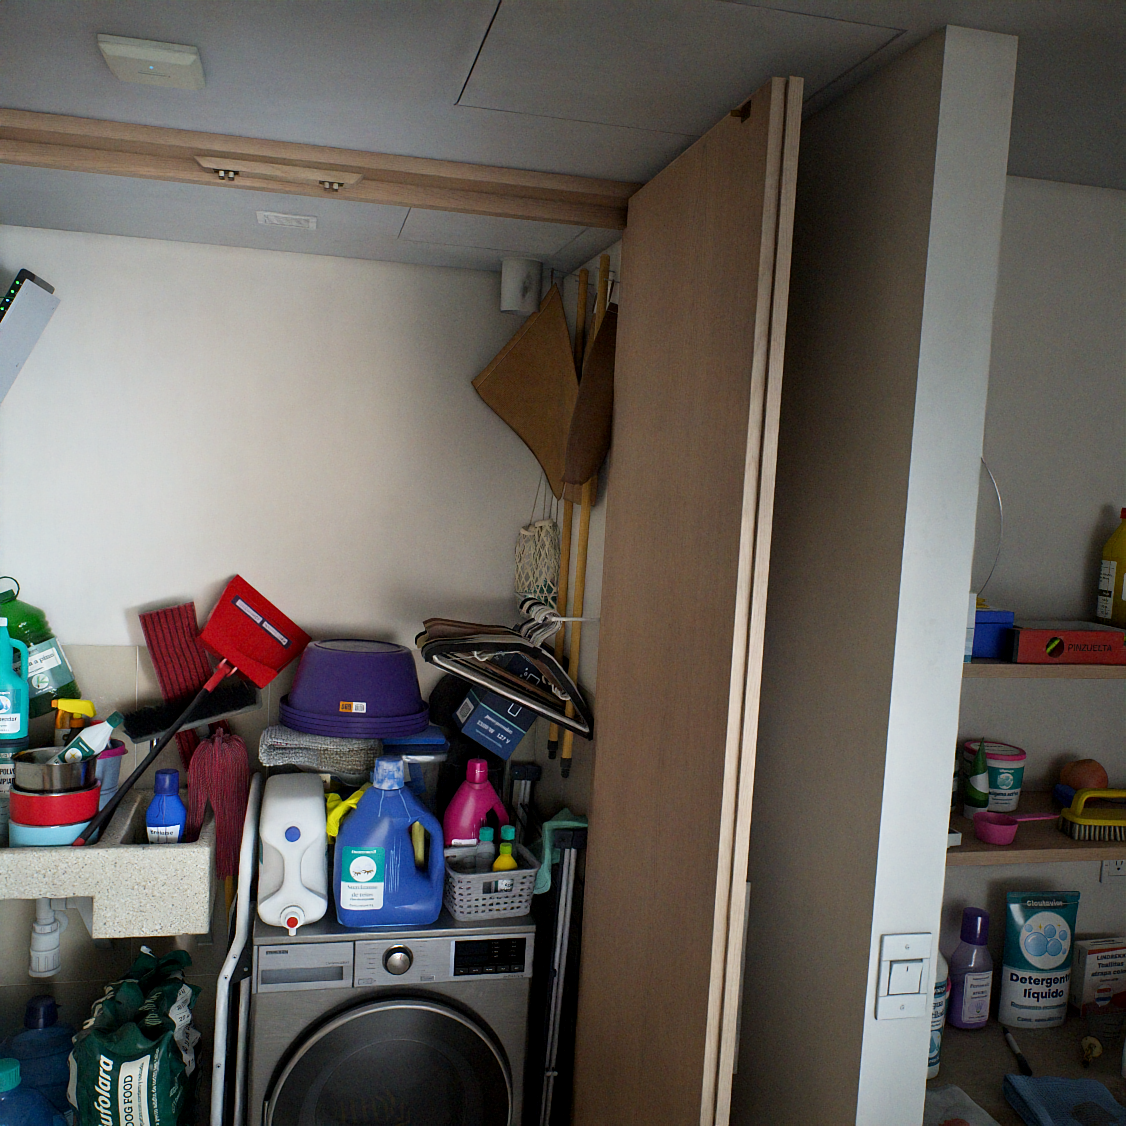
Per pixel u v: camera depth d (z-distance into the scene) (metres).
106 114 1.854
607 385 2.272
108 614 2.746
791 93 1.418
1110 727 2.087
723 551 1.536
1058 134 1.691
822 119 1.629
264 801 2.304
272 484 2.805
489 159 2.001
